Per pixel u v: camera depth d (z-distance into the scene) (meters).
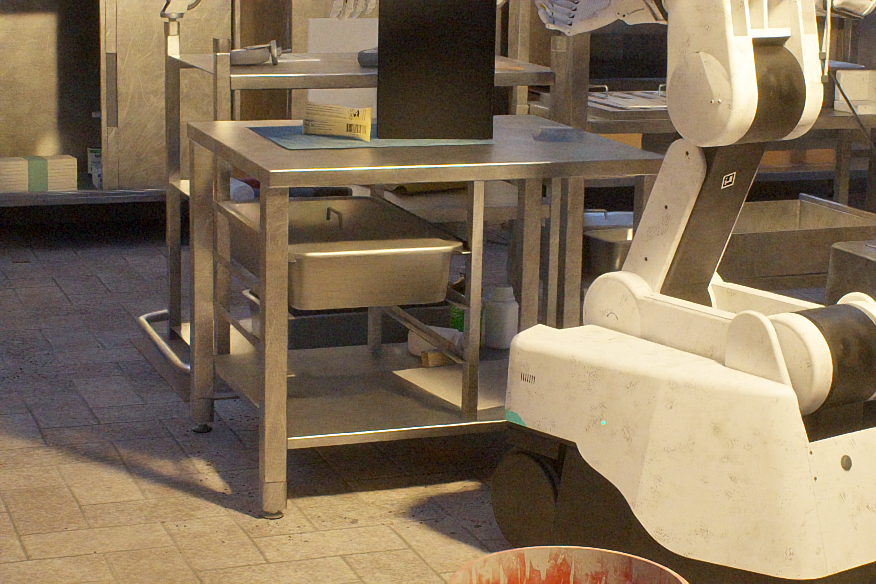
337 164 3.053
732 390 2.642
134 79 5.379
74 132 5.799
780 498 2.598
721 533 2.638
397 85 3.342
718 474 2.645
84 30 5.743
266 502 3.119
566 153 3.249
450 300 3.235
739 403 2.635
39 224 5.848
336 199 3.607
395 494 3.279
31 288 4.906
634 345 2.843
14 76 5.697
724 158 2.803
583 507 2.795
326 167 3.018
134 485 3.294
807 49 2.778
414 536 3.065
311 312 4.168
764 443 2.613
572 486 2.815
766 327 2.649
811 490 2.605
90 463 3.415
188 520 3.117
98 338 4.373
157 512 3.153
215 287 3.863
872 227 4.563
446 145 3.309
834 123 4.446
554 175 3.155
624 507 2.731
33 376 4.007
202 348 3.587
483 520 3.152
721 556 2.636
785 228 4.937
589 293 2.995
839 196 4.931
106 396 3.872
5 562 2.900
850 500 2.650
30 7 5.670
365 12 3.243
